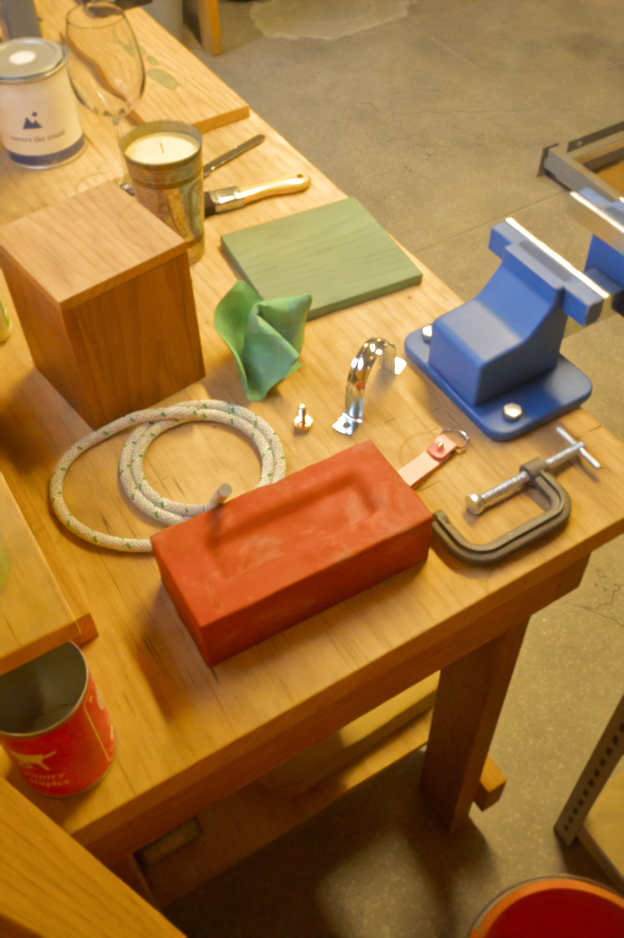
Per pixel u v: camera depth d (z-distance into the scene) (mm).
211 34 3218
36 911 262
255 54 3283
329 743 1369
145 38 1412
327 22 3431
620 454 885
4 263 859
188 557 741
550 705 1680
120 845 800
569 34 3335
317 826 1549
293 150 1236
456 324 901
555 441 897
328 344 991
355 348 986
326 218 1113
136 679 743
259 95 3099
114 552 823
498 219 2632
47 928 263
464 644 922
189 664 750
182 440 907
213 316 1024
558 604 1816
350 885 1488
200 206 1037
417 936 1438
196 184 1008
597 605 1813
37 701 704
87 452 899
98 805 678
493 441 898
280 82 3152
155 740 709
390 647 757
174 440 907
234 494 862
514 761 1615
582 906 1254
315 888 1486
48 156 1203
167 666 749
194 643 763
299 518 776
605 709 1673
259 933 1445
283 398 941
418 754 1626
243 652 756
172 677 743
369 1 3537
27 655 546
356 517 774
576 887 1227
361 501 784
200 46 3329
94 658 755
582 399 918
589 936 1301
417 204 2683
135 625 774
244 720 718
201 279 1066
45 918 267
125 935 366
